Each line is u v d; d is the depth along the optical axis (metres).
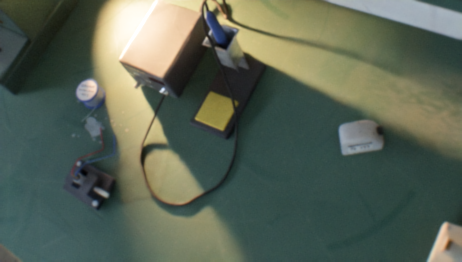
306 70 0.929
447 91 0.815
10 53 1.082
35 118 1.051
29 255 0.872
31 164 0.988
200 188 0.861
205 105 0.927
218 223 0.815
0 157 1.020
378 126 0.770
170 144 0.927
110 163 0.940
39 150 1.002
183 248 0.806
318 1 1.004
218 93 0.942
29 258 0.868
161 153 0.922
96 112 1.014
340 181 0.793
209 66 0.997
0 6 1.002
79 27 1.158
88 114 1.017
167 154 0.917
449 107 0.798
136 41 0.969
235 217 0.813
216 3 1.065
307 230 0.763
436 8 0.769
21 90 1.106
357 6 0.887
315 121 0.867
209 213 0.830
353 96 0.871
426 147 0.775
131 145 0.949
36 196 0.942
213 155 0.890
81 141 0.986
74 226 0.884
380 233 0.722
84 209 0.899
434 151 0.766
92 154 0.962
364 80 0.881
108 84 1.044
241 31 1.020
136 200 0.882
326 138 0.843
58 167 0.966
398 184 0.757
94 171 0.926
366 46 0.917
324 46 0.945
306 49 0.953
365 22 0.945
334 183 0.794
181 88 0.965
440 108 0.803
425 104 0.817
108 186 0.900
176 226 0.833
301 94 0.905
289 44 0.970
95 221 0.879
